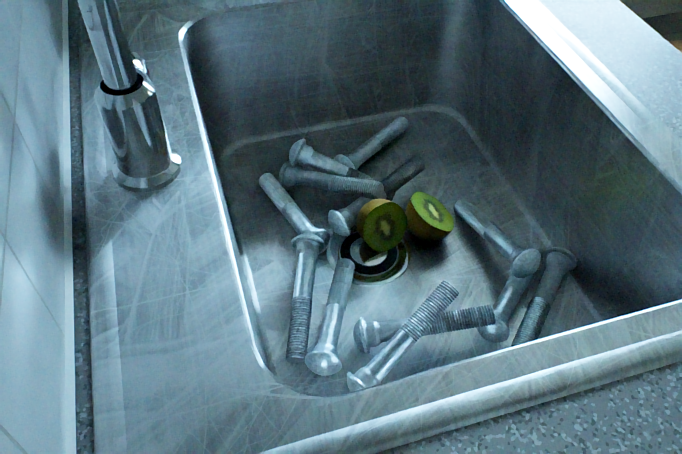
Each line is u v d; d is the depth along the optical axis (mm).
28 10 487
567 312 617
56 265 404
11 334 295
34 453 291
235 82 726
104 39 398
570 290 635
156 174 479
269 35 699
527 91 669
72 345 388
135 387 370
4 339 285
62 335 382
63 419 347
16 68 412
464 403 364
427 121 815
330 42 728
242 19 677
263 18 684
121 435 349
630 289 564
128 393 367
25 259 342
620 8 682
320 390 557
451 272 648
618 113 553
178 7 667
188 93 564
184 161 503
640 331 401
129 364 380
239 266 517
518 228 691
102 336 391
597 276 607
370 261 653
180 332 396
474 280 642
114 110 428
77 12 661
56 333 370
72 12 661
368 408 363
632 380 380
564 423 361
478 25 738
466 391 371
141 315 404
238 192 723
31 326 327
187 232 452
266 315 609
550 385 372
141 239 447
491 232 642
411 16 737
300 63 735
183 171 495
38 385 318
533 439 354
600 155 574
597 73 593
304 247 611
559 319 611
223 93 727
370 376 534
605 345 393
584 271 625
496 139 748
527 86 668
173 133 527
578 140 600
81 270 431
